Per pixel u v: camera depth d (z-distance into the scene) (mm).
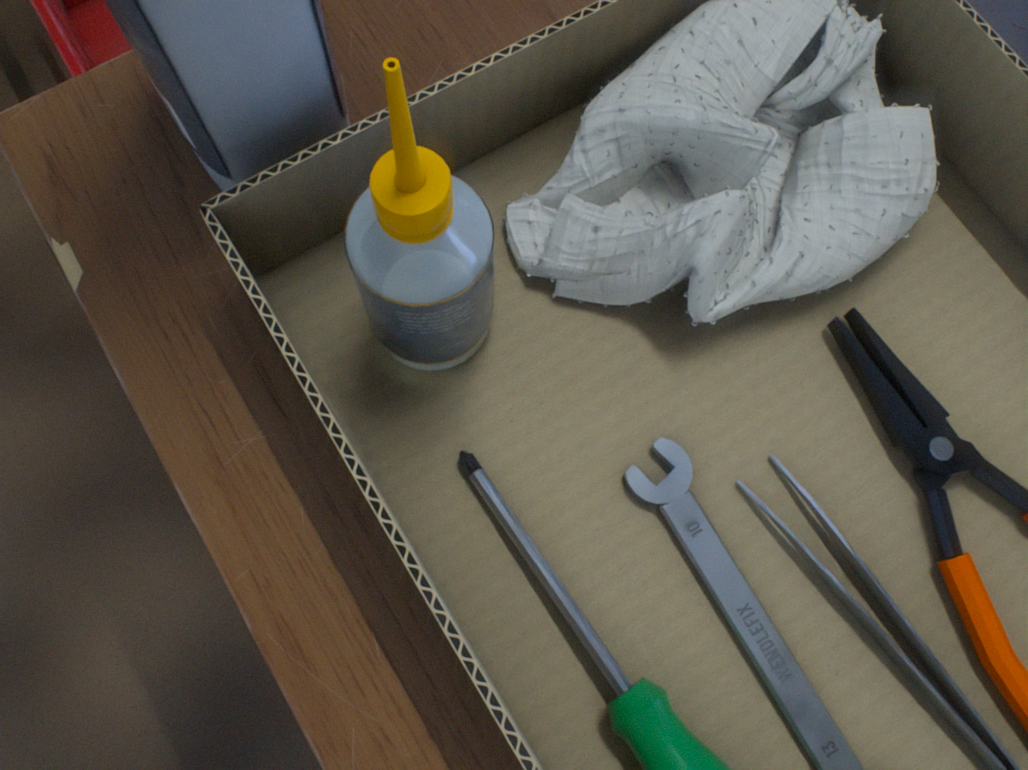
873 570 306
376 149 305
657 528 309
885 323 335
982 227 349
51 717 860
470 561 304
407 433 317
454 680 296
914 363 331
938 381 329
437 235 245
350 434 316
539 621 298
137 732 858
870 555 308
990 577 306
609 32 325
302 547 308
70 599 895
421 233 240
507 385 324
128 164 353
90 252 341
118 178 351
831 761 282
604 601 301
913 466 316
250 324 333
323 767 287
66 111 360
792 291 317
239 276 274
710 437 320
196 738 858
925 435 311
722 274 313
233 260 276
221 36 250
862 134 315
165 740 856
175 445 318
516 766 288
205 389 325
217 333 332
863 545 309
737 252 320
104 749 852
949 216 350
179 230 344
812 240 316
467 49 374
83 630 886
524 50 304
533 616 299
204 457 317
